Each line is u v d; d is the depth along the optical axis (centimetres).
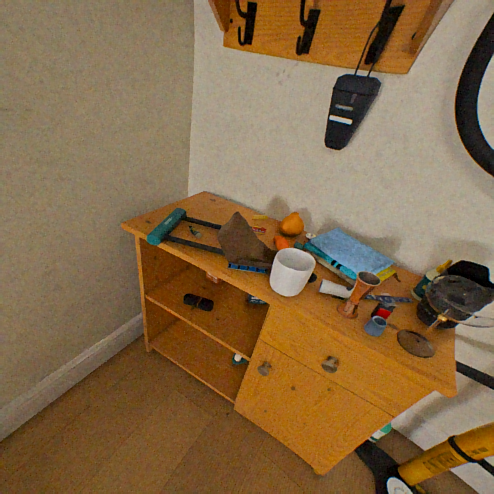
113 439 99.6
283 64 71.7
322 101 71.3
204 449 100.3
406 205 73.2
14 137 58.4
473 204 65.8
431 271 66.1
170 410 109.0
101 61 64.4
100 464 95.0
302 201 87.9
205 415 109.3
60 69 59.6
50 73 58.8
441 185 67.1
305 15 64.0
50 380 100.8
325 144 70.3
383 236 80.4
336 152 75.7
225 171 97.5
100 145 73.1
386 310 59.1
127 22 66.0
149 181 92.9
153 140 86.0
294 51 67.6
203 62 82.3
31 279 76.2
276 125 80.4
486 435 76.1
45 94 59.2
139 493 91.4
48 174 66.4
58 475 93.6
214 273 69.4
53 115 61.5
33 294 79.0
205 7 75.7
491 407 91.1
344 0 60.5
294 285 60.3
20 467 95.2
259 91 78.1
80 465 94.8
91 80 64.3
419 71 60.1
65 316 92.7
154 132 84.8
